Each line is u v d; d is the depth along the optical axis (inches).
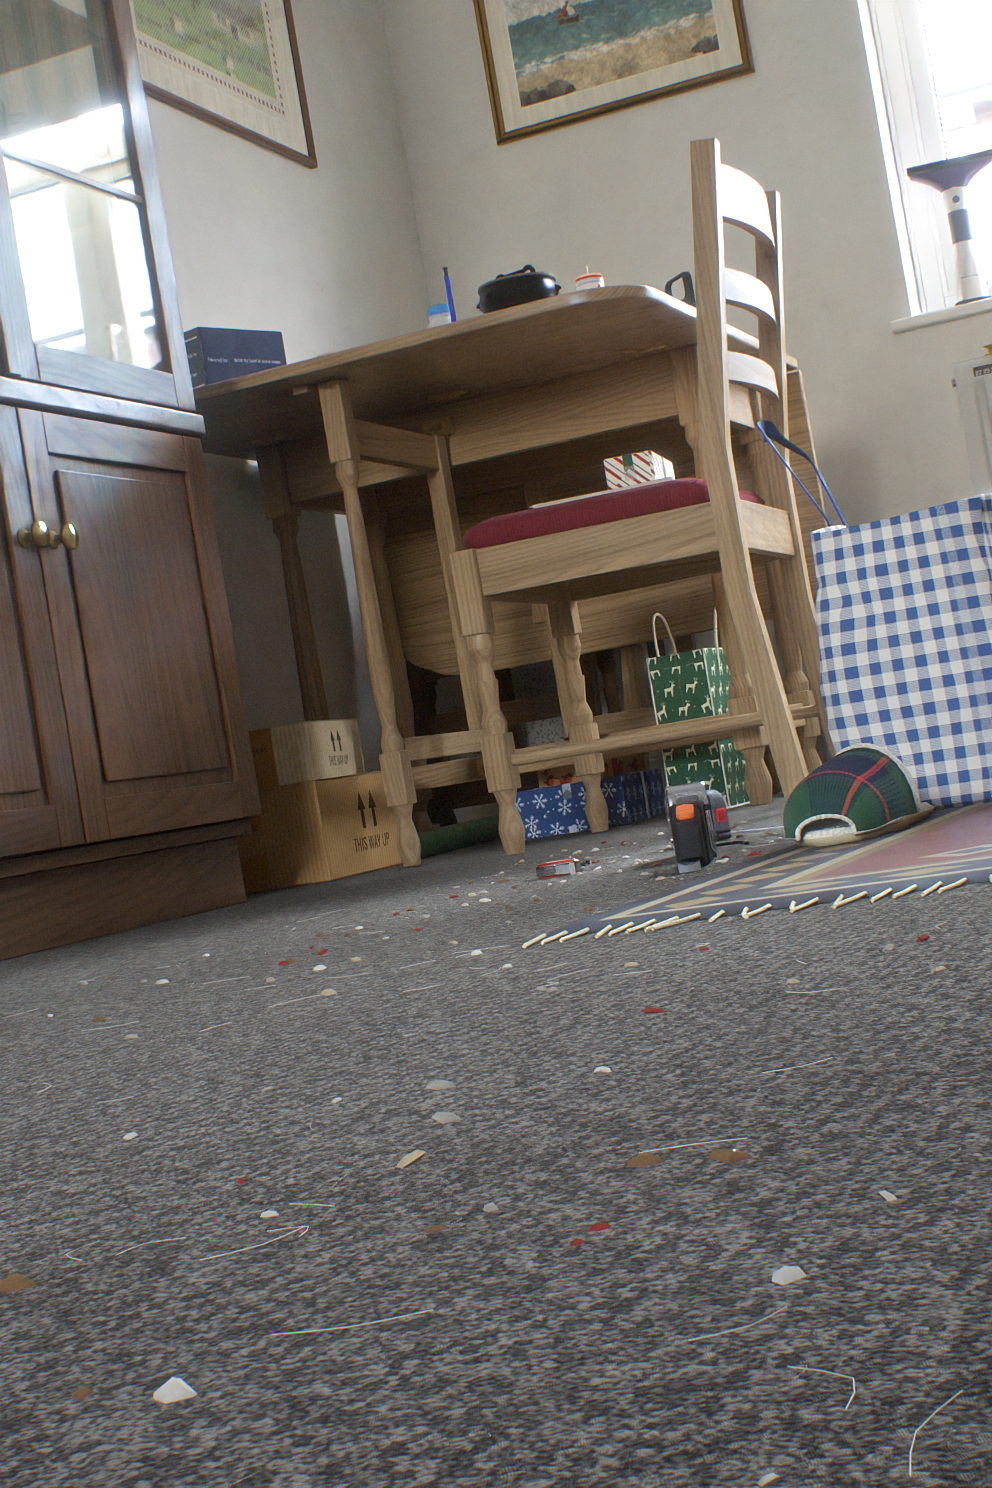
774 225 123.95
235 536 144.05
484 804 175.15
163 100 144.21
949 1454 12.31
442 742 127.82
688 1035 31.97
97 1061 42.60
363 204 173.77
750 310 116.88
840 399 170.82
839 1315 15.57
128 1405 16.35
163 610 106.24
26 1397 17.10
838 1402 13.59
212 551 111.73
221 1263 21.05
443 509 134.55
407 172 183.86
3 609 93.54
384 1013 42.65
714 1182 21.00
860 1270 16.74
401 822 121.70
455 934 61.76
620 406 132.13
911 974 34.85
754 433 142.63
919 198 172.93
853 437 170.54
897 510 169.45
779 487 124.39
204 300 145.48
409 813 121.77
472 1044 35.25
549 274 126.67
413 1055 35.09
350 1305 18.40
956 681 82.30
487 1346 16.33
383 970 53.23
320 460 139.98
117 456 104.42
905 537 82.92
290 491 140.88
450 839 139.63
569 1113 26.62
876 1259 17.00
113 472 104.36
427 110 183.20
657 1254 18.39
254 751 125.13
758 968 39.52
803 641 124.21
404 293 178.77
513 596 121.67
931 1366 14.01
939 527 82.41
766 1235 18.43
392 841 129.48
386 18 184.30
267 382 119.94
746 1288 16.77
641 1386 14.63
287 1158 26.77
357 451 122.71
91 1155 29.84
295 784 122.40
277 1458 14.37
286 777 124.69
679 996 37.16
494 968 48.63
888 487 169.65
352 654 157.96
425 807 153.55
